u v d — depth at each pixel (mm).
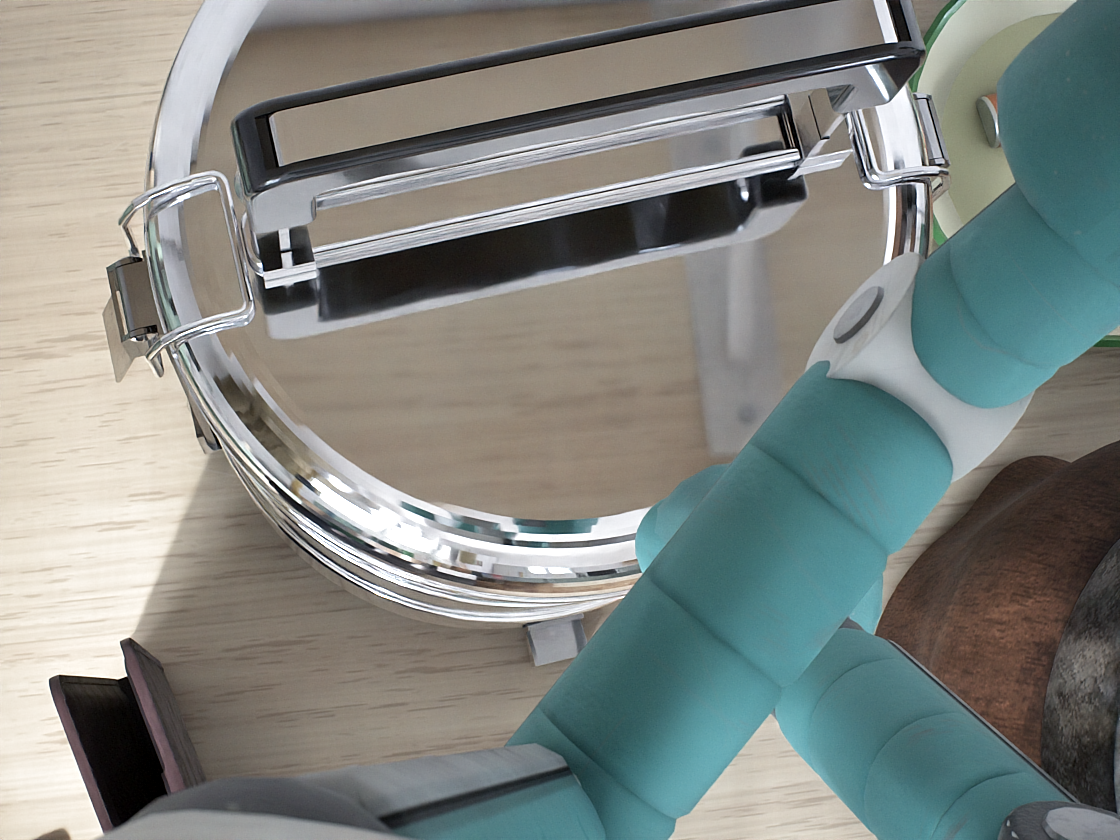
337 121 295
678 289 357
